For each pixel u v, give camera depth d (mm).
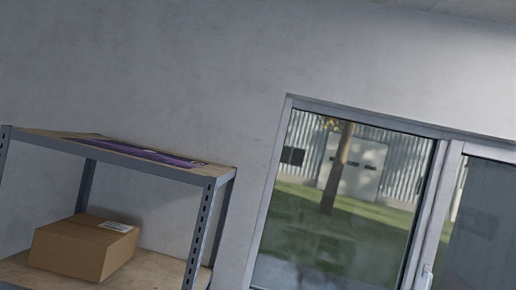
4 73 1349
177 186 1264
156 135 1273
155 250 1276
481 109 1133
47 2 1325
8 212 1350
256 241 1314
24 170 1341
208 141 1249
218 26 1242
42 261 951
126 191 1289
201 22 1250
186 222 1261
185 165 906
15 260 971
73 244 944
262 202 1310
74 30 1312
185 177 797
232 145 1238
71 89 1315
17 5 1340
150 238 1278
